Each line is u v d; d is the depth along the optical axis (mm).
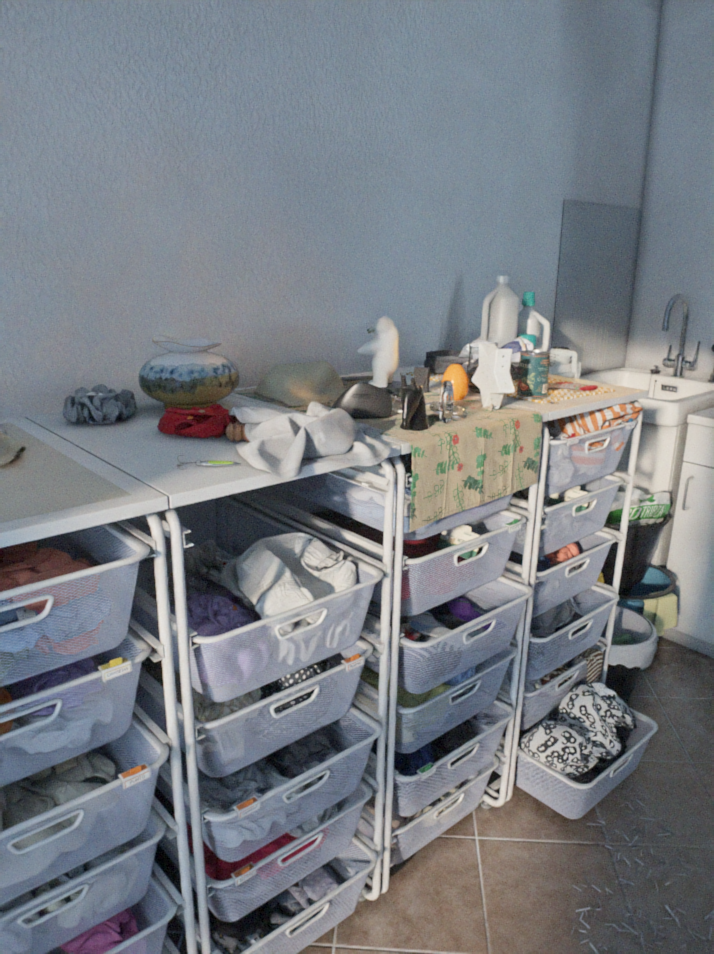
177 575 991
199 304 1707
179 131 1574
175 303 1665
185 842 1109
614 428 1676
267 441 1101
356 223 1960
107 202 1508
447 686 1563
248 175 1711
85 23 1393
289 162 1777
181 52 1534
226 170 1671
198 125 1600
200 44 1557
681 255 2825
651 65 2729
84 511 885
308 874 1474
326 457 1131
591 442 1692
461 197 2204
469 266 2299
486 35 2117
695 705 2245
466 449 1325
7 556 1100
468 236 2265
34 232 1426
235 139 1667
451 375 1566
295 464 1056
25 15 1319
